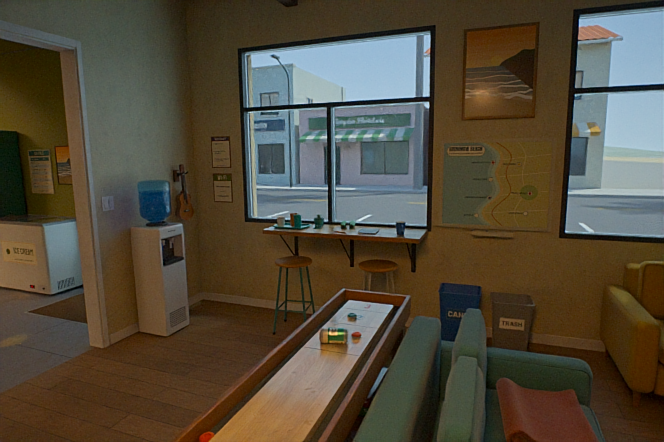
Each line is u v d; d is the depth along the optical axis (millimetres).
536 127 3250
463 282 3626
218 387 2865
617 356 2751
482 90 3330
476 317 1889
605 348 3208
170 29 4038
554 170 3226
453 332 3438
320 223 3903
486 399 1924
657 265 2781
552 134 3217
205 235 4542
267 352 3376
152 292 3632
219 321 4027
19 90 5271
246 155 4228
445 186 3552
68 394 2784
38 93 5154
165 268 3597
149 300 3659
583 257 3263
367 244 3891
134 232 3605
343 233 3515
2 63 5315
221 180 4356
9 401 2700
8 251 4905
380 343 1715
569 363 1967
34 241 4707
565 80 3133
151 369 3116
